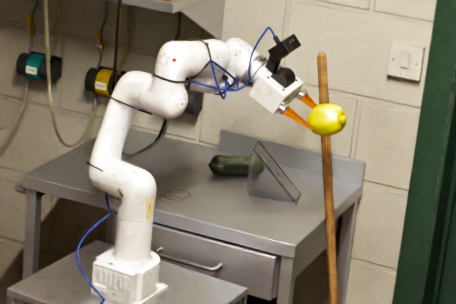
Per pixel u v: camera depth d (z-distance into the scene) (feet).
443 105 10.620
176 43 9.052
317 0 10.895
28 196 10.673
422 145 10.789
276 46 9.398
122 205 9.154
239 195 10.606
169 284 9.581
